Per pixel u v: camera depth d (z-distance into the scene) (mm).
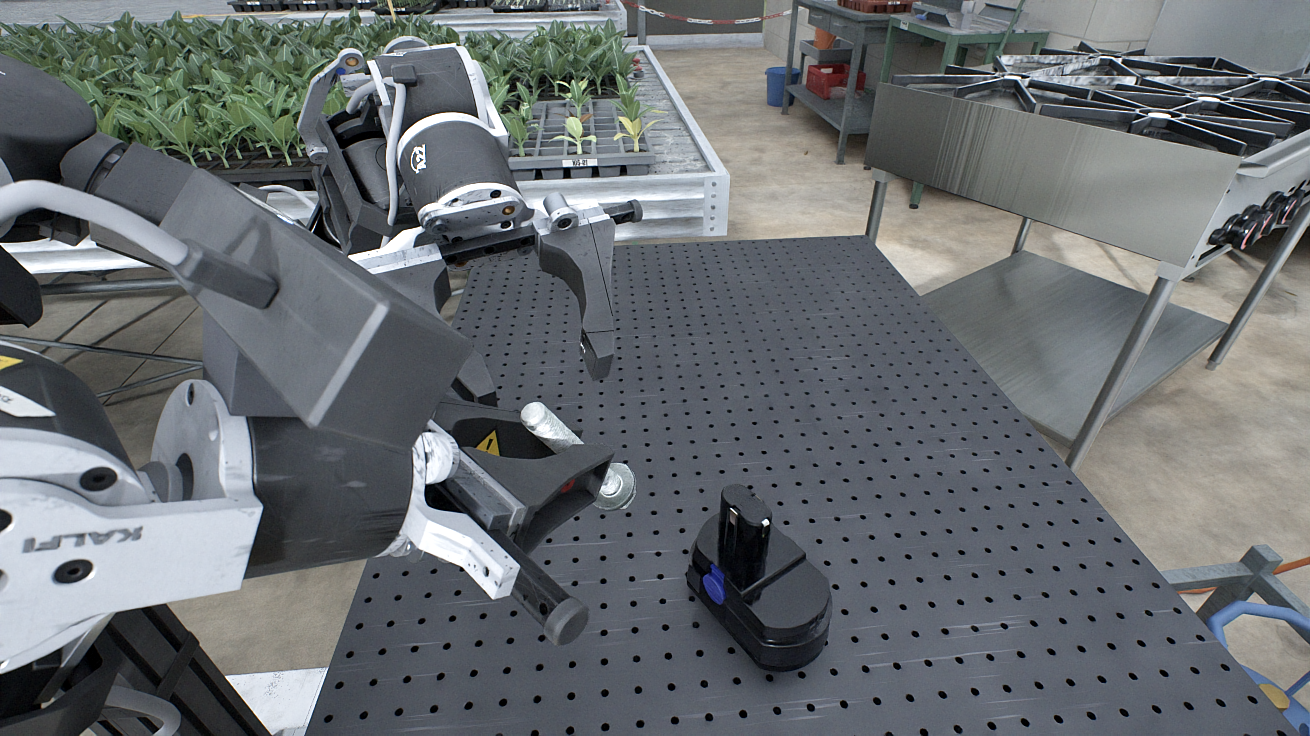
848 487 653
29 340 1572
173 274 176
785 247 1136
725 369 826
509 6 3649
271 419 167
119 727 503
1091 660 499
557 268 342
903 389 788
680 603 543
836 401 769
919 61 4249
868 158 1851
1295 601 896
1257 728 456
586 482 287
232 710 595
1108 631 519
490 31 3676
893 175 1849
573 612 171
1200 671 491
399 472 190
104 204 119
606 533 605
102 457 129
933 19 3186
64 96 421
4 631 124
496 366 835
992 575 564
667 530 608
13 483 118
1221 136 1215
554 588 180
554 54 1734
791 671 493
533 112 1621
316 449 172
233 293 137
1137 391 1815
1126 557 579
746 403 767
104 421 149
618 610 538
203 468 161
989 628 522
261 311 145
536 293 999
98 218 118
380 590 555
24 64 423
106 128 1180
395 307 126
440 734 456
